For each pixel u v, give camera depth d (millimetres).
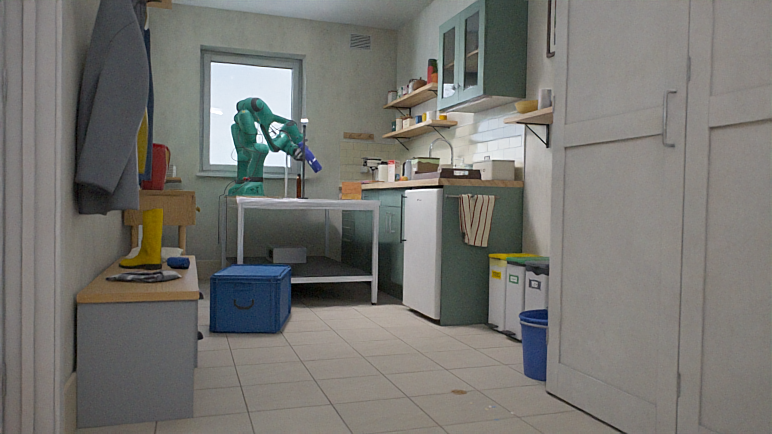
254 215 5622
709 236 1619
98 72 1868
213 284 3280
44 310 1615
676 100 1724
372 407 2136
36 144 1597
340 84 5856
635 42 1895
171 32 5334
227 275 3277
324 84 5803
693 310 1658
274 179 5673
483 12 3623
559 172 2263
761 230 1473
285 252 4887
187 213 3369
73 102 1863
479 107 4107
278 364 2674
